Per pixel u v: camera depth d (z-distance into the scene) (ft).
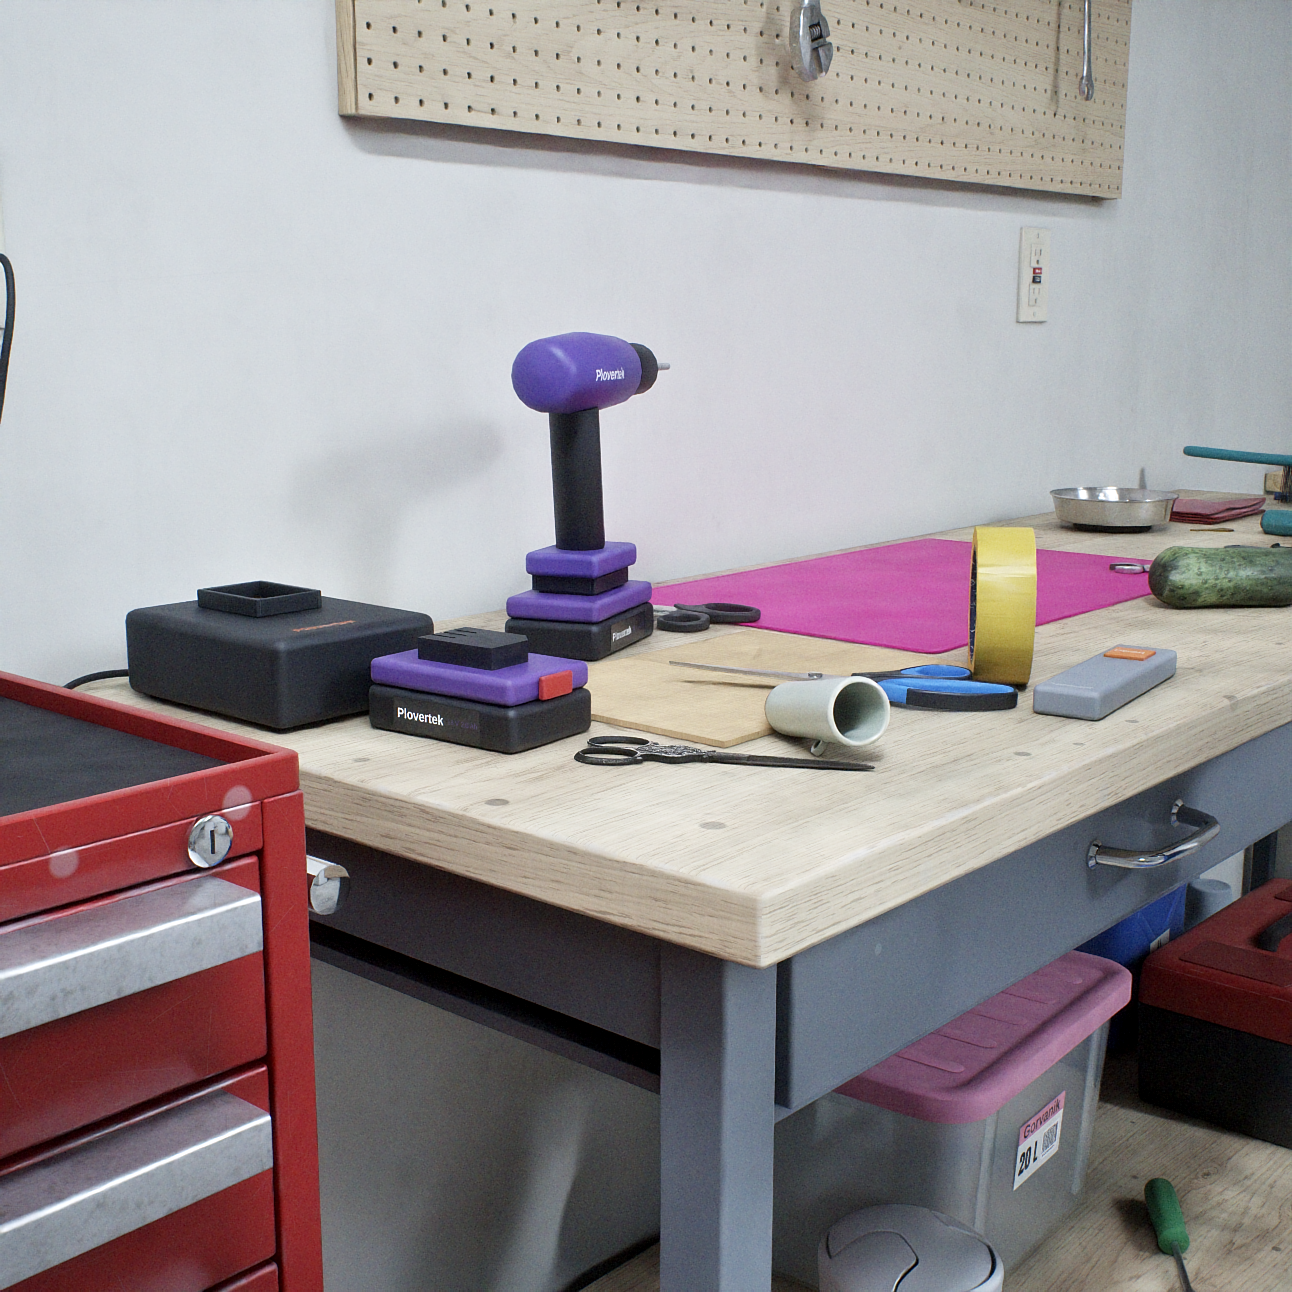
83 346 3.761
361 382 4.360
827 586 5.168
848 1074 3.045
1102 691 3.488
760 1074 2.844
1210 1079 6.270
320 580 4.344
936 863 2.816
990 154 6.368
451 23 4.329
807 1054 2.933
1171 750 3.484
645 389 4.466
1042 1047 5.051
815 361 5.835
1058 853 3.565
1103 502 6.400
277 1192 2.416
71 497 3.786
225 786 2.247
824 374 5.885
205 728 2.471
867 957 3.041
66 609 3.813
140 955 2.050
